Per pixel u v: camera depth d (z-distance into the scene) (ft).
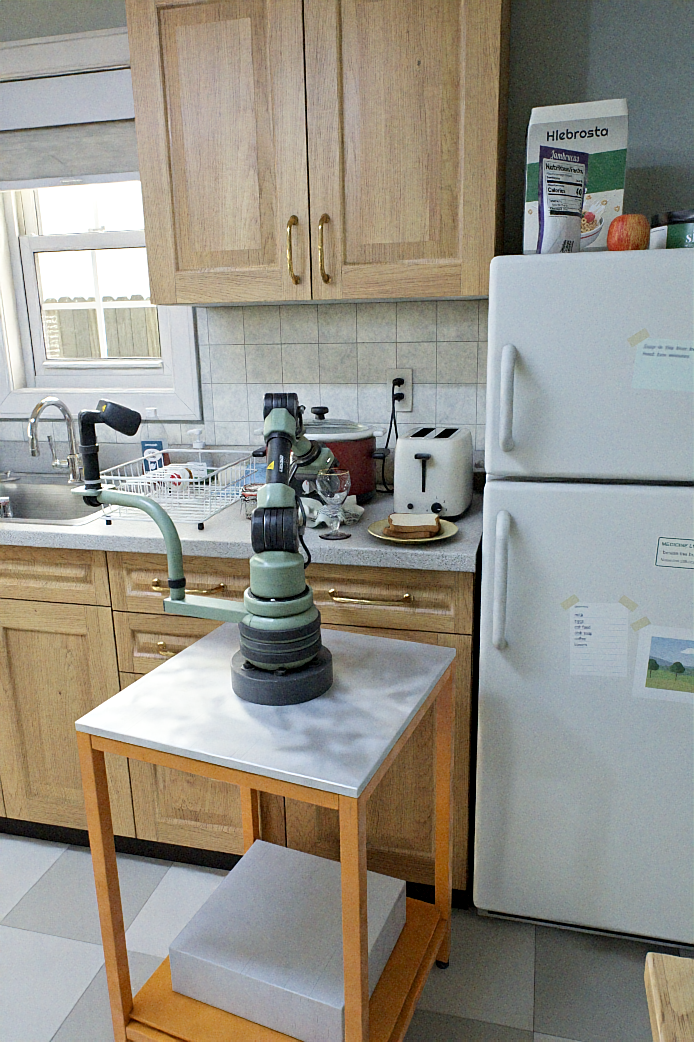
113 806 6.262
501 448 4.594
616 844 5.110
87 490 4.549
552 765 5.077
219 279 5.859
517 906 5.422
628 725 4.877
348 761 3.598
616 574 4.650
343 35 5.233
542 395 4.489
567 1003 5.096
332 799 3.461
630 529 4.561
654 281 4.190
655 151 5.842
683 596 4.585
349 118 5.354
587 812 5.102
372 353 6.744
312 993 4.237
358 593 5.238
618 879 5.172
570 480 4.780
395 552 4.976
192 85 5.543
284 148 5.494
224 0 5.356
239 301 5.865
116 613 5.768
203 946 4.573
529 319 4.400
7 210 7.497
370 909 4.834
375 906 4.858
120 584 5.693
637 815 5.019
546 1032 4.892
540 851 5.264
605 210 4.956
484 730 5.135
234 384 7.136
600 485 4.573
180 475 6.447
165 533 4.315
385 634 5.264
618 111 4.797
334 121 5.364
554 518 4.656
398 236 5.459
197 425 7.335
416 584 5.120
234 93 5.486
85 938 5.721
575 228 4.705
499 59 5.017
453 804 5.473
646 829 5.029
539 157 4.506
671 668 4.713
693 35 5.596
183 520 5.588
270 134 5.518
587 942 5.590
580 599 4.744
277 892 4.995
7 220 7.524
